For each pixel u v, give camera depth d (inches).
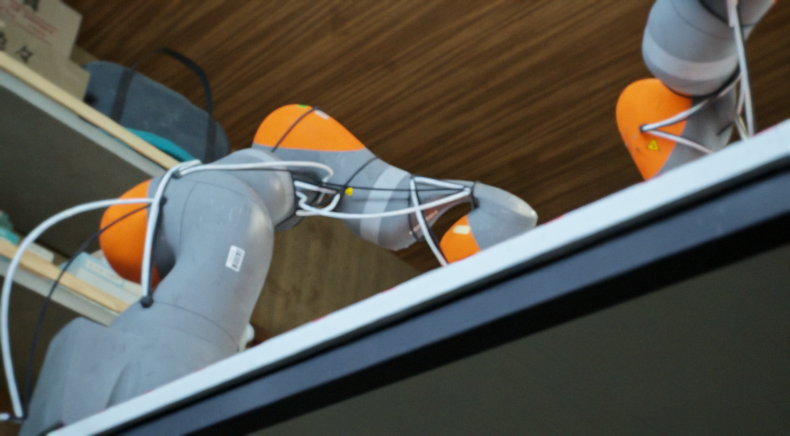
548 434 39.85
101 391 47.79
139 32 112.29
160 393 40.65
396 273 143.02
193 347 50.69
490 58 111.87
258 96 119.38
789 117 116.19
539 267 30.19
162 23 110.96
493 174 128.10
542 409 38.13
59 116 86.15
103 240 56.63
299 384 35.42
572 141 122.04
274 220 64.59
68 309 80.61
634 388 36.29
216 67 115.93
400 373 33.56
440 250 68.07
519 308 29.95
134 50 114.61
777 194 25.71
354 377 34.02
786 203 25.40
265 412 36.69
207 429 38.24
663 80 59.06
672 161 63.18
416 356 32.55
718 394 36.23
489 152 124.72
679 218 27.48
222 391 38.46
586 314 29.80
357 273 136.77
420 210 67.91
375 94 117.76
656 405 37.24
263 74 116.33
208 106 107.18
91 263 87.80
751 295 30.95
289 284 126.41
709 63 56.96
